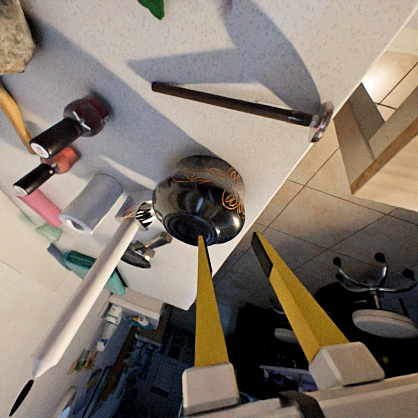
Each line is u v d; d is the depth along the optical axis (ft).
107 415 13.392
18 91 0.718
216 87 0.517
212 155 0.679
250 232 6.026
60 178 1.076
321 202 4.436
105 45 0.521
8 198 1.474
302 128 0.530
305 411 0.205
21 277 1.943
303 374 6.659
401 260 5.057
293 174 4.116
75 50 0.553
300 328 0.339
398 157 0.598
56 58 0.587
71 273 2.767
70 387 4.382
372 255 5.225
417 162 0.594
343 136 0.923
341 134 0.947
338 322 5.844
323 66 0.427
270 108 0.475
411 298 6.121
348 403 0.214
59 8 0.493
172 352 25.037
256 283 8.629
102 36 0.508
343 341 0.302
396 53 2.478
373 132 0.796
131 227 0.841
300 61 0.432
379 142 0.681
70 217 0.785
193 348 24.520
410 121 0.582
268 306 10.303
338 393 0.255
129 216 0.832
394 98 2.788
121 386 15.541
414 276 5.357
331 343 0.299
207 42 0.453
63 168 0.809
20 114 0.801
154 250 1.433
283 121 0.483
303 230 5.281
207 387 0.247
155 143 0.711
